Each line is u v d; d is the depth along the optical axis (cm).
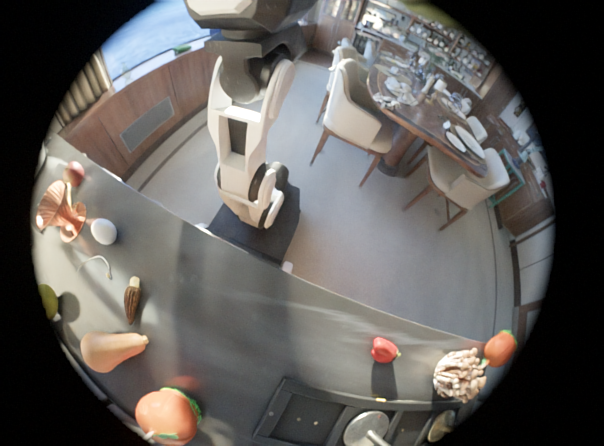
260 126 38.8
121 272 24.4
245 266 28.9
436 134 81.7
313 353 24.5
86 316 19.1
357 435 16.6
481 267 139.1
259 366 22.6
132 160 117.5
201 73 135.0
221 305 25.7
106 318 20.3
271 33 24.0
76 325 17.5
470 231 156.8
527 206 121.2
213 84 34.5
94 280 22.3
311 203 137.7
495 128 181.3
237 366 22.1
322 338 25.7
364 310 28.3
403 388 22.4
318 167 154.4
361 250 127.4
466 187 96.4
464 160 77.4
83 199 27.9
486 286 130.2
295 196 117.9
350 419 19.1
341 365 24.0
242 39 23.2
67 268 21.2
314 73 252.2
